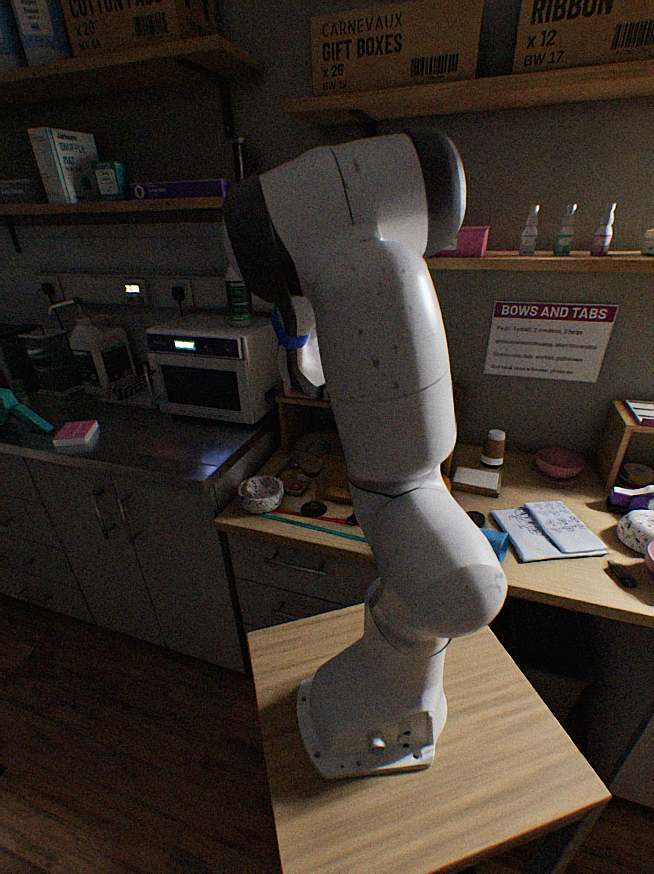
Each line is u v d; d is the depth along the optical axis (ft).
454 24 2.691
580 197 3.353
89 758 4.366
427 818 1.719
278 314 2.049
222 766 4.273
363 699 1.831
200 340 3.876
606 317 3.658
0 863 3.673
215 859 3.661
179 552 4.085
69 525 4.494
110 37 3.286
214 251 4.520
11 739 4.544
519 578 2.959
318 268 1.122
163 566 4.285
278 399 4.220
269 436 4.462
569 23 2.519
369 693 1.831
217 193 3.830
